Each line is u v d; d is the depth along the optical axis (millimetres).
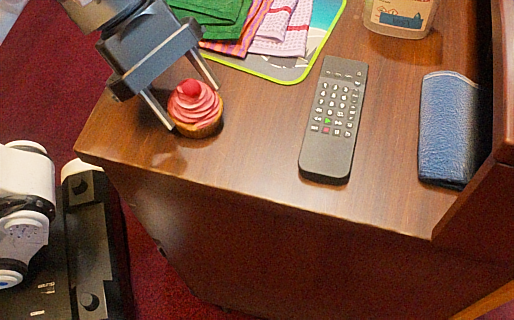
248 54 610
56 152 1652
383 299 746
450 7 644
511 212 370
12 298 1220
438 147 496
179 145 552
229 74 600
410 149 532
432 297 666
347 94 549
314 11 644
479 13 637
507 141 296
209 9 597
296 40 607
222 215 612
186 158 543
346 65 570
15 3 401
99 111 584
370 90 576
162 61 478
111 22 444
